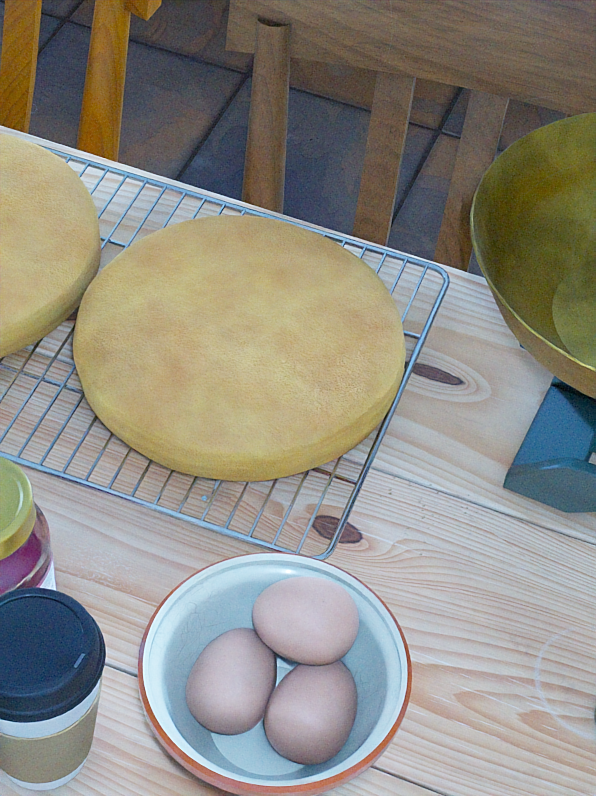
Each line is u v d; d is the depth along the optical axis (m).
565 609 0.835
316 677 0.740
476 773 0.768
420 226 2.141
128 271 0.906
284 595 0.744
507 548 0.859
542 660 0.813
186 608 0.758
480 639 0.819
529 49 1.008
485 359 0.951
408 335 0.938
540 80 1.019
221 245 0.924
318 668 0.745
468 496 0.881
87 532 0.848
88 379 0.861
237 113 2.276
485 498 0.881
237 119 2.267
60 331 0.944
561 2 0.982
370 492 0.878
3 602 0.691
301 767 0.756
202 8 2.439
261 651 0.752
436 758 0.772
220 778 0.691
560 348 0.788
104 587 0.825
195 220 0.939
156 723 0.707
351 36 1.032
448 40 1.019
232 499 0.869
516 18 0.997
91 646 0.676
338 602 0.738
